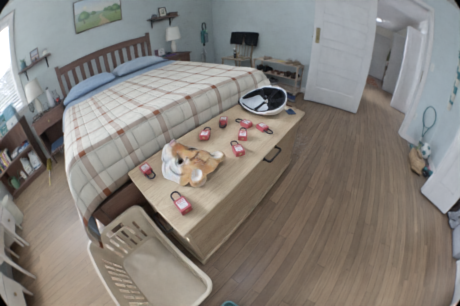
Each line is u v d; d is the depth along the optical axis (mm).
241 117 915
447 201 572
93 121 730
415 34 1179
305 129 1656
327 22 1421
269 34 2229
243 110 978
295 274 679
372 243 714
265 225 916
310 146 1447
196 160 579
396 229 729
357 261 657
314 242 804
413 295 296
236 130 820
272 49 2367
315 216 932
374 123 1840
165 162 602
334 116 1905
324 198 1026
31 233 595
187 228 452
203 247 652
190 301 583
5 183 614
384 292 439
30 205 801
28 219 679
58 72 1102
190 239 527
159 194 541
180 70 1372
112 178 592
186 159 574
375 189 1027
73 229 778
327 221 894
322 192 1065
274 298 593
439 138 975
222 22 2561
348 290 540
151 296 575
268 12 1981
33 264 405
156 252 773
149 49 2036
